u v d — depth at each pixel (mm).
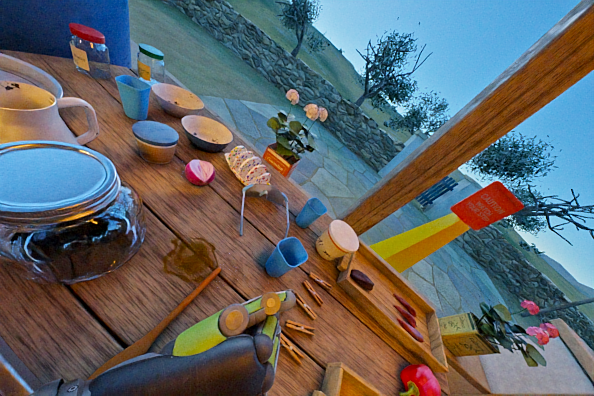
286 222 529
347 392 308
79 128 357
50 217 149
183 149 490
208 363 97
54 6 404
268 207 529
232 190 493
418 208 5235
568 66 327
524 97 379
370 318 463
